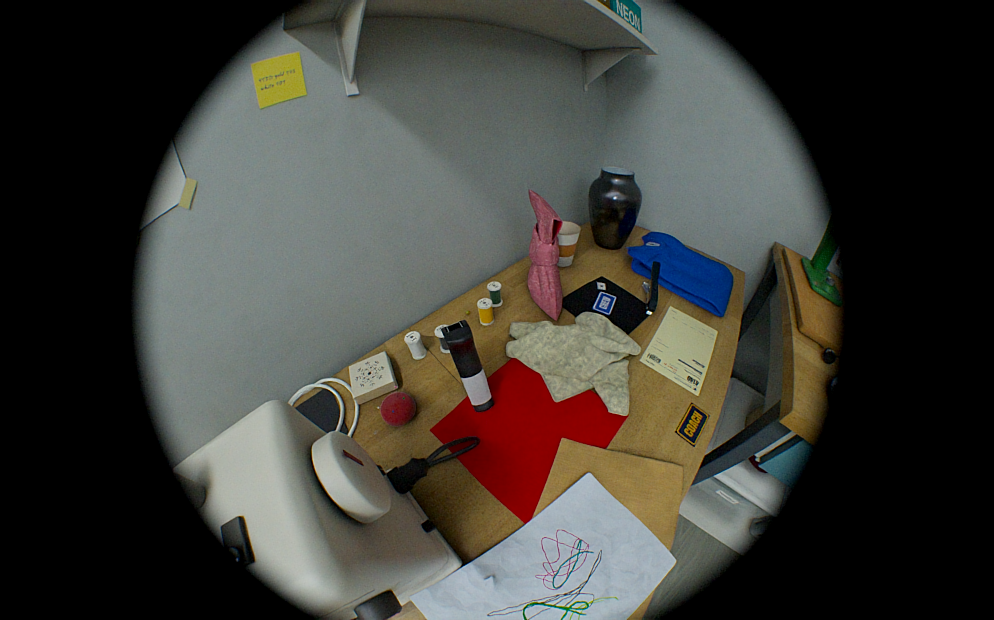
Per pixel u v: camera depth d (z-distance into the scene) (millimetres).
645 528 222
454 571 213
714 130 494
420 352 503
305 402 437
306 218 349
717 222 641
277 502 87
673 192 722
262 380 391
